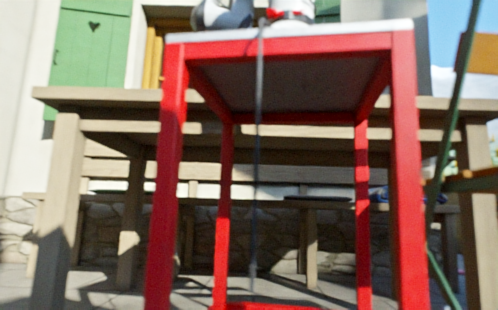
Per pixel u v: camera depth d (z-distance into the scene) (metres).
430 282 1.864
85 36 2.164
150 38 2.472
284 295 1.446
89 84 2.116
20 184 2.130
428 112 0.956
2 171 2.097
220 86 0.721
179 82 0.527
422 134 0.984
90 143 2.118
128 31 2.219
